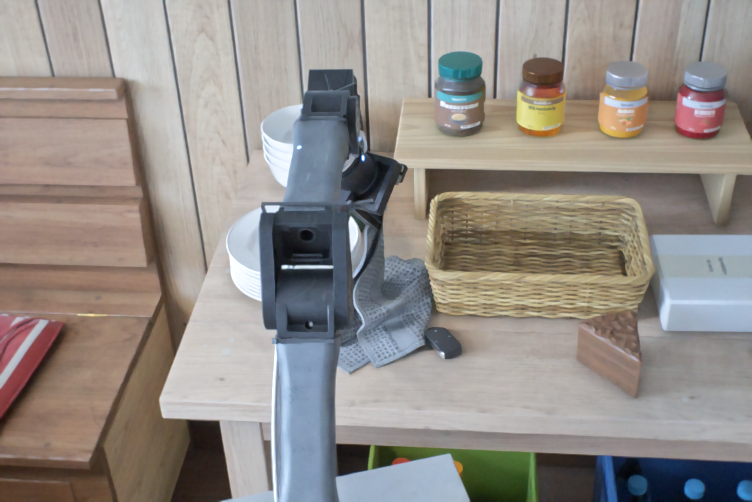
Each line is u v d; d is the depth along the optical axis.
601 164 1.610
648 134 1.674
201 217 2.030
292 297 1.028
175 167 1.969
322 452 1.032
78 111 1.893
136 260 2.021
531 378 1.392
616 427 1.333
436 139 1.685
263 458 1.502
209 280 1.596
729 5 1.687
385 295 1.505
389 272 1.553
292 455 1.033
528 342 1.452
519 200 1.749
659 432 1.331
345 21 1.767
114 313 2.072
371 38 1.781
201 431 2.364
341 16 1.762
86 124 1.898
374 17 1.759
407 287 1.488
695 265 1.490
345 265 1.014
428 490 1.274
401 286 1.498
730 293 1.437
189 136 1.927
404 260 1.561
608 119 1.650
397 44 1.783
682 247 1.529
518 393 1.369
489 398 1.363
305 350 1.028
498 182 1.798
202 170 1.967
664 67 1.759
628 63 1.645
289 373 1.032
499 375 1.399
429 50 1.784
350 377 1.406
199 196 2.002
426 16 1.749
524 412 1.340
